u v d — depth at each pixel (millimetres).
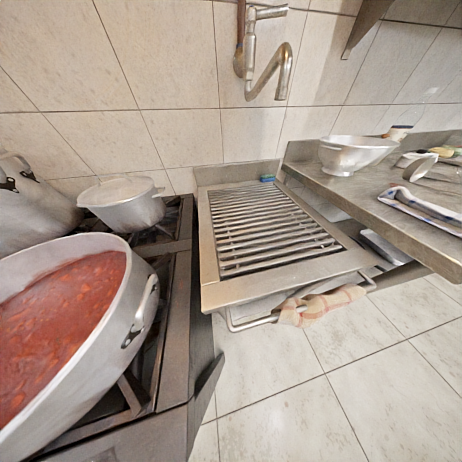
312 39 387
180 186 632
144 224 396
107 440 158
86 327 188
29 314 202
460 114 705
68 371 113
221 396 627
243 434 552
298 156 640
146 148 488
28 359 164
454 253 233
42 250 229
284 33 367
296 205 510
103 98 377
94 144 446
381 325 819
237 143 550
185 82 391
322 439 540
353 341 766
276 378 666
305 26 366
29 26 280
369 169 559
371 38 414
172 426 165
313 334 793
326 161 496
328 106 528
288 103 489
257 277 285
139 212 366
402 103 588
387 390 631
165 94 399
